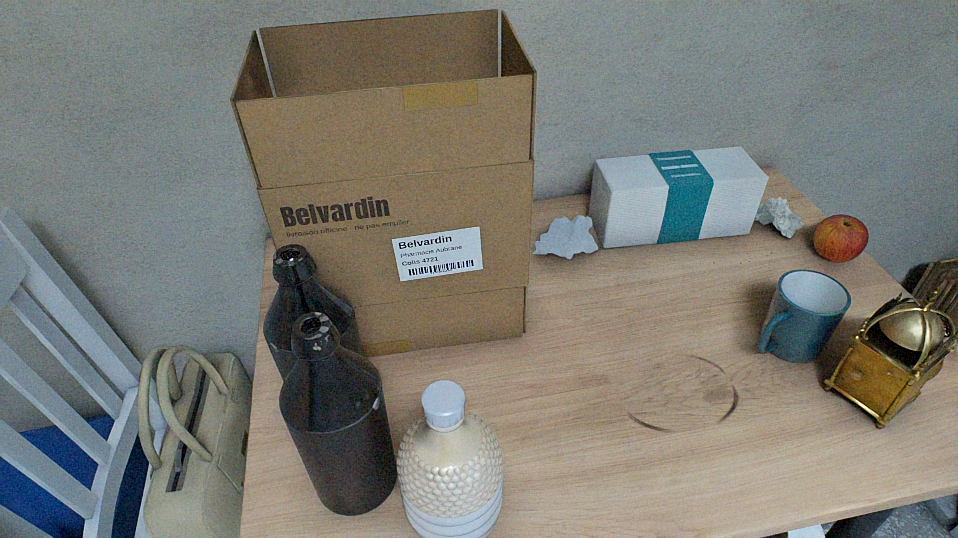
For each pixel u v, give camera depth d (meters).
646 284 0.897
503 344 0.818
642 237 0.950
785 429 0.708
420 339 0.800
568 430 0.715
